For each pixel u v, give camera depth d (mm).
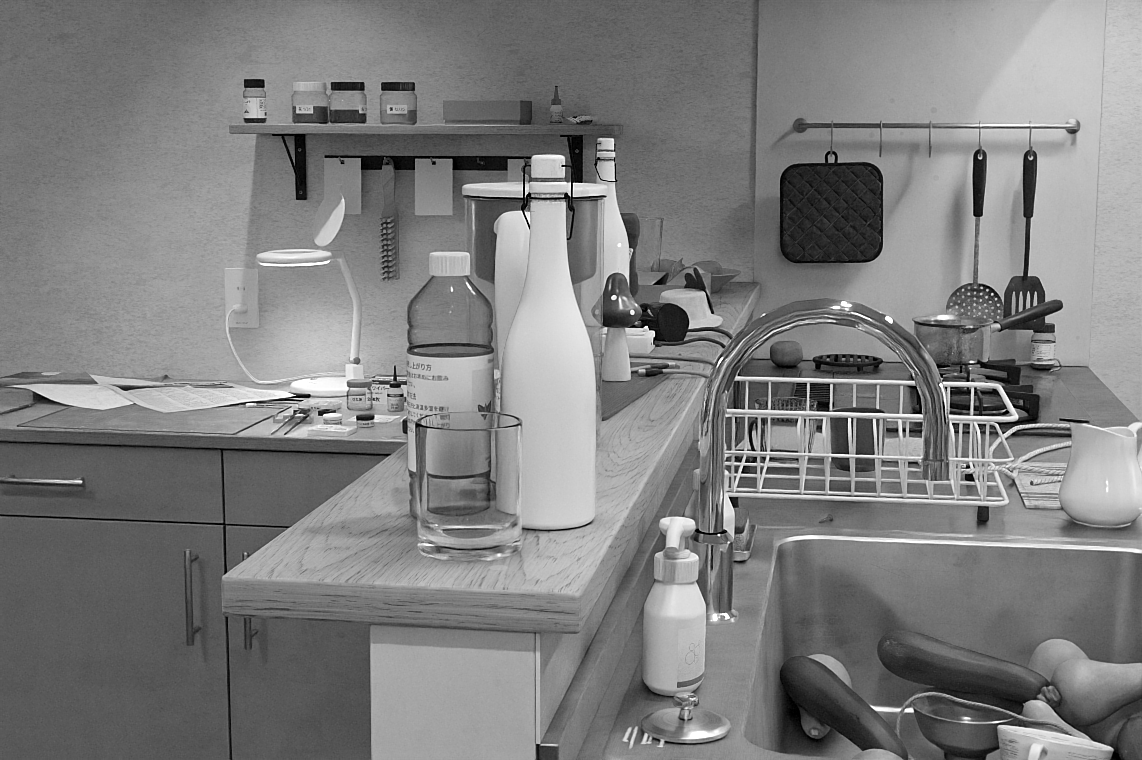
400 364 3488
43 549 3031
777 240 3321
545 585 1158
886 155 3265
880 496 2054
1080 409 2747
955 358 2934
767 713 1602
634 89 3331
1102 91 3193
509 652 1166
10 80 3533
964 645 1906
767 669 1626
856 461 2155
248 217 3494
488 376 1310
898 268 3292
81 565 3024
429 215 3433
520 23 3348
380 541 1278
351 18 3400
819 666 1816
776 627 1805
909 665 1812
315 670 2981
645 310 2423
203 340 3549
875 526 1976
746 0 3272
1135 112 3189
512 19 3349
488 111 3250
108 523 3003
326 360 3512
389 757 1191
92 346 3590
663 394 1968
